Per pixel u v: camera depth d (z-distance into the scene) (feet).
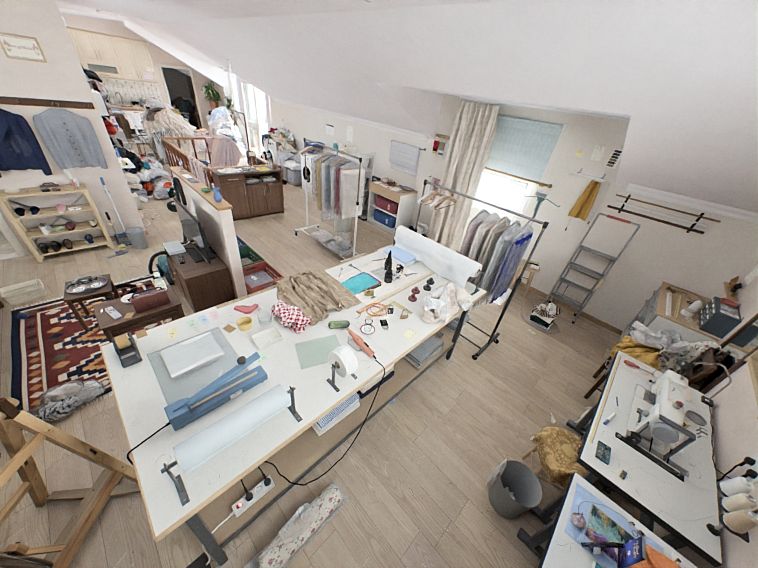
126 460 6.166
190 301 9.595
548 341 11.129
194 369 4.847
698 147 6.566
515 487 6.498
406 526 5.821
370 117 16.403
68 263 11.396
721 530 4.398
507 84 7.348
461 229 14.539
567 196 11.737
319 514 5.504
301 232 16.293
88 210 11.448
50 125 10.195
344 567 5.220
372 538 5.600
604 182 10.765
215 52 17.449
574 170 11.286
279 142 22.879
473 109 12.304
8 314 8.978
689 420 5.860
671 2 3.885
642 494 4.561
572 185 11.494
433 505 6.177
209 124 28.346
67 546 4.212
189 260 9.500
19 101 9.570
